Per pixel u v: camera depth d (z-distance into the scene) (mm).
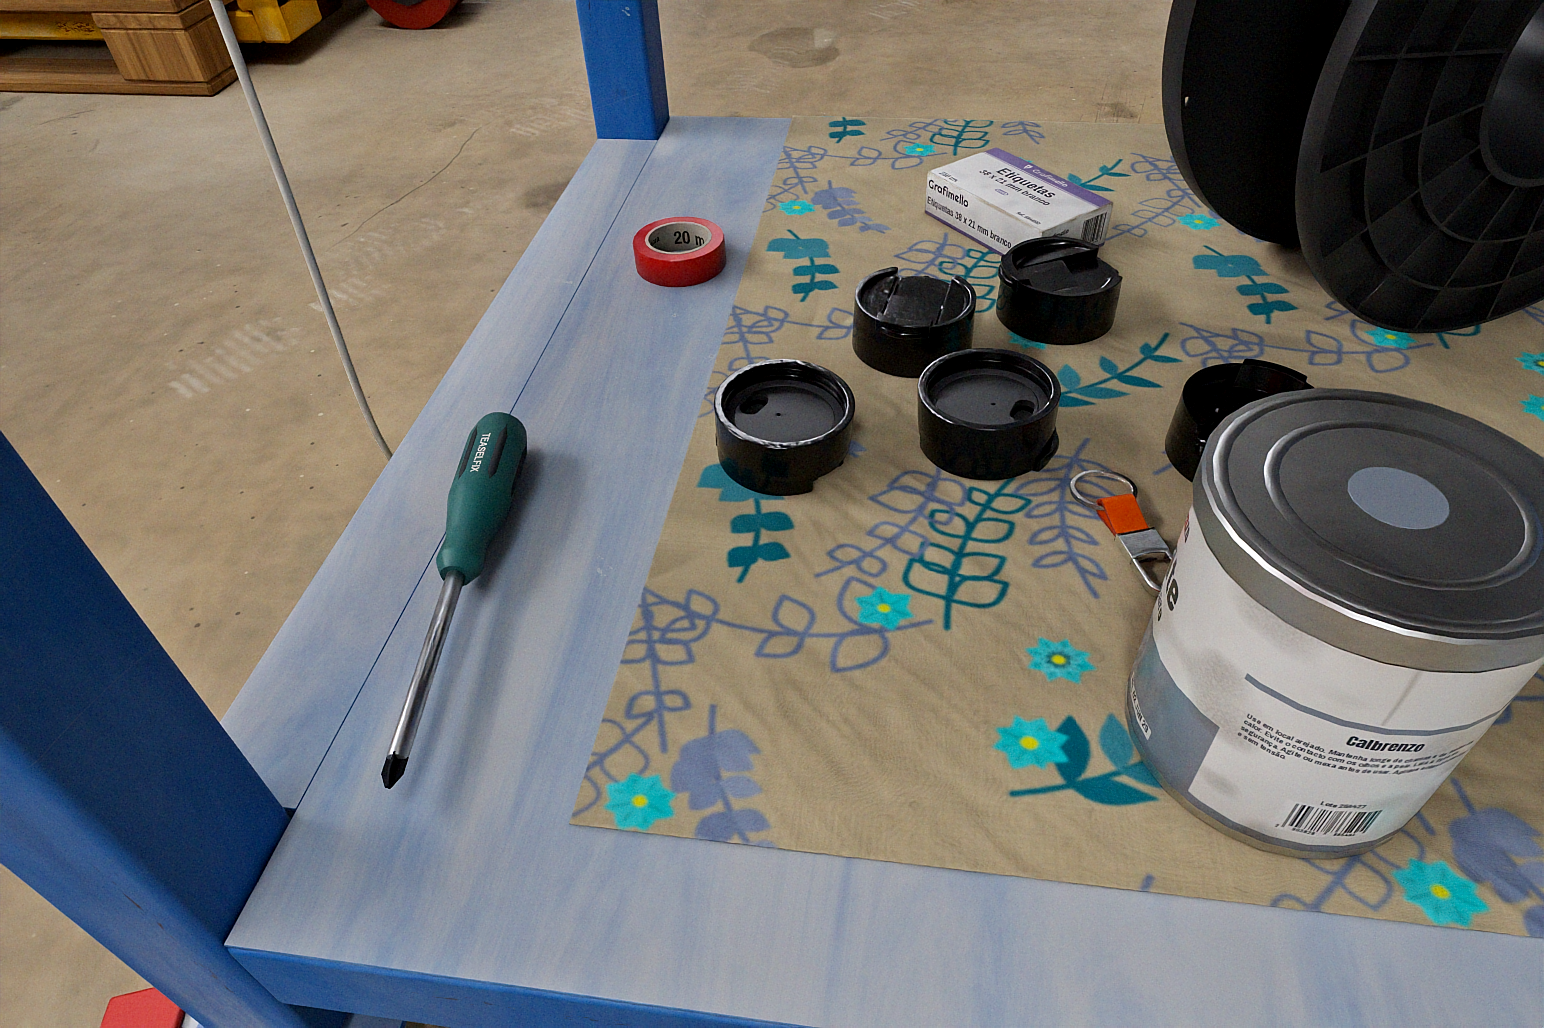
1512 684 262
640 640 401
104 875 282
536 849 337
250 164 1334
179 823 294
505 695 385
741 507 457
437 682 390
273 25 1559
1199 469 294
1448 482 282
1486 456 289
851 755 358
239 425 911
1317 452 293
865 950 309
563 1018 317
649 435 500
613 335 568
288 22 1568
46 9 1459
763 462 446
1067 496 455
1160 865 324
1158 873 322
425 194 1250
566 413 515
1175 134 535
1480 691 259
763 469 449
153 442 896
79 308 1073
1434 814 334
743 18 1714
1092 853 328
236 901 324
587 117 1415
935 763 355
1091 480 462
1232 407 457
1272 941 307
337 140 1384
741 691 381
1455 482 282
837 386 473
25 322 1055
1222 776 315
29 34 1627
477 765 362
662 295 598
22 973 550
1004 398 472
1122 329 553
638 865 332
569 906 322
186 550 792
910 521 446
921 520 446
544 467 484
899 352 515
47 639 243
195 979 340
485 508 430
